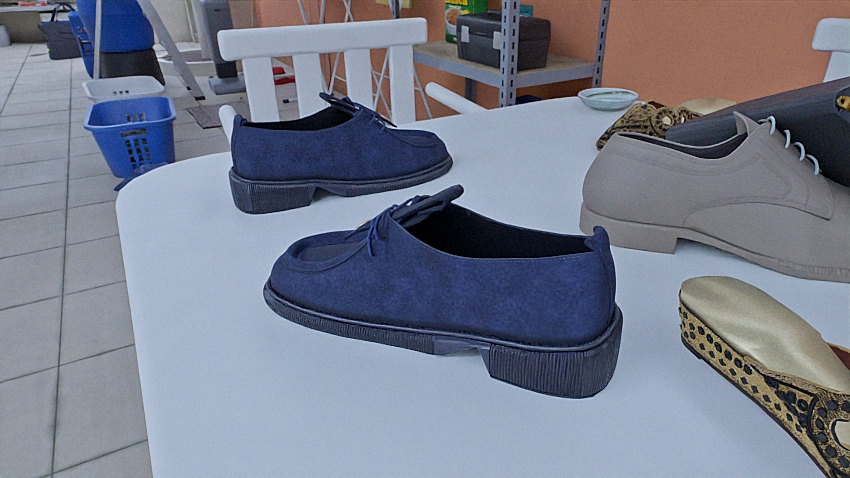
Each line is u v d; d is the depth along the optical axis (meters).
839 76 1.149
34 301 1.827
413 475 0.303
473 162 0.745
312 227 0.578
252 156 0.592
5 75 5.223
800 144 0.492
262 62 1.268
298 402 0.354
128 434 1.312
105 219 2.378
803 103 0.465
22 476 1.219
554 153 0.770
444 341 0.379
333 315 0.414
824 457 0.290
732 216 0.485
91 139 3.411
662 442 0.320
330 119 0.677
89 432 1.322
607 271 0.334
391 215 0.377
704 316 0.365
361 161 0.642
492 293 0.353
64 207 2.499
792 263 0.472
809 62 1.417
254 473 0.307
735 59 1.576
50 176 2.852
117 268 2.005
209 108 4.028
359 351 0.397
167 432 0.335
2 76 5.182
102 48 4.401
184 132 3.517
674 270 0.487
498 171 0.713
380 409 0.346
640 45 1.838
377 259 0.381
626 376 0.369
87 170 2.923
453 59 2.119
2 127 3.668
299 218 0.599
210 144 3.288
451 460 0.311
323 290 0.410
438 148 0.697
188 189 0.679
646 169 0.497
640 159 0.498
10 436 1.320
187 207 0.631
